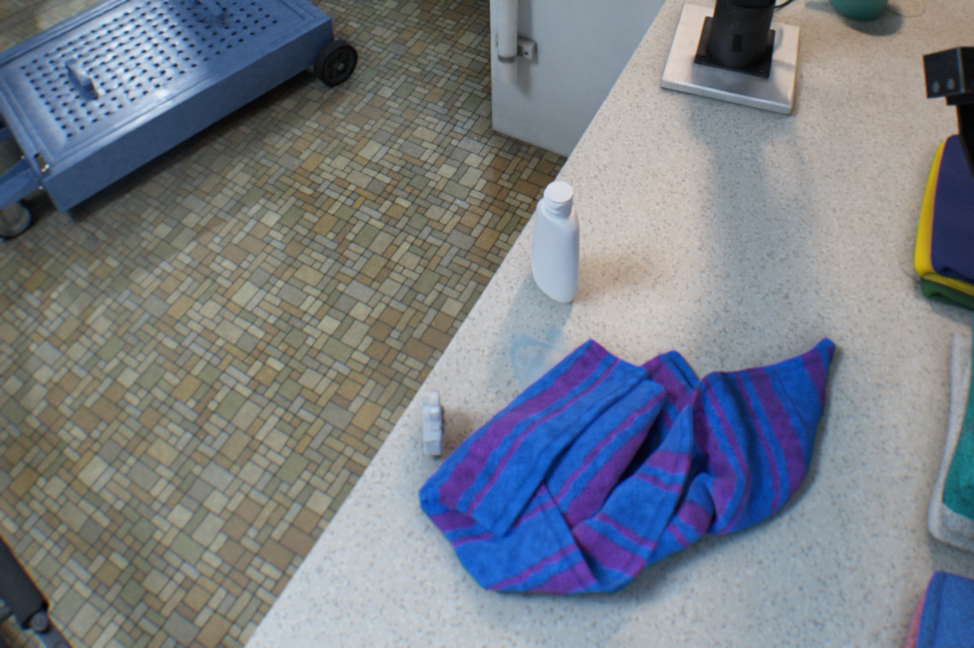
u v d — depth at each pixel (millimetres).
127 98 1864
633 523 537
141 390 1462
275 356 1549
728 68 958
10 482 1273
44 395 1426
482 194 1906
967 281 699
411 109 2121
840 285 740
